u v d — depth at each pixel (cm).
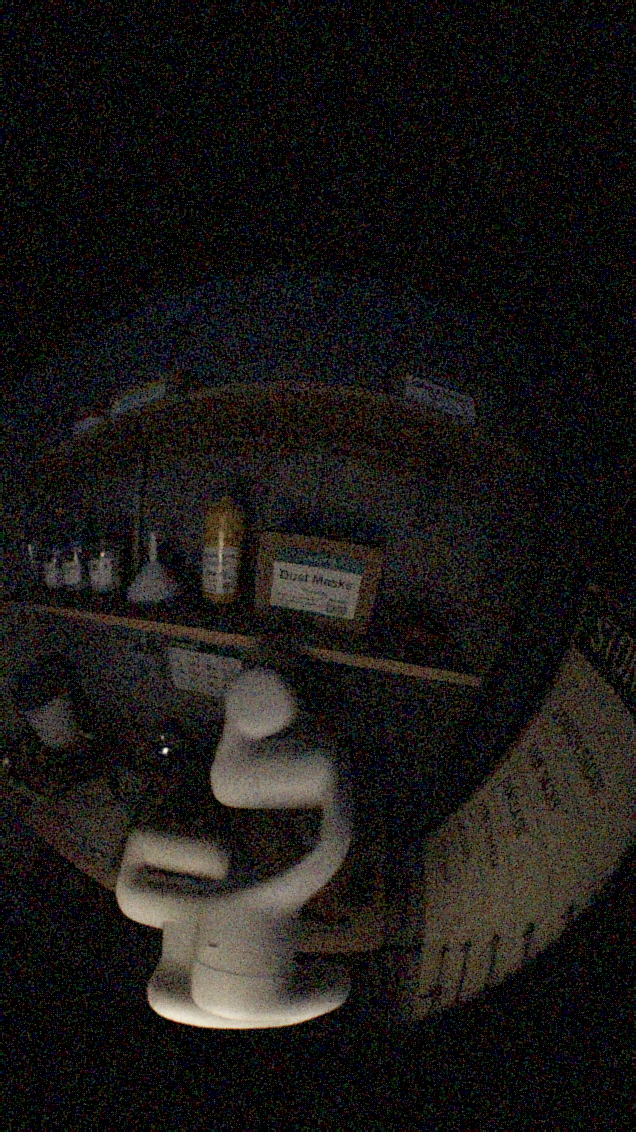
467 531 43.4
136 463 43.8
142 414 20.7
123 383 29.0
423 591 51.9
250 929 10.7
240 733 25.6
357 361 27.0
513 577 45.4
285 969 8.2
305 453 41.5
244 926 10.8
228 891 13.5
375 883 48.4
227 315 17.4
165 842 29.2
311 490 43.0
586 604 17.7
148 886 21.1
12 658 60.5
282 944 10.2
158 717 83.7
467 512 41.4
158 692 77.5
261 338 24.4
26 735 63.4
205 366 29.5
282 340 24.8
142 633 63.5
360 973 44.5
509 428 26.4
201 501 48.5
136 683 77.4
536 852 15.2
